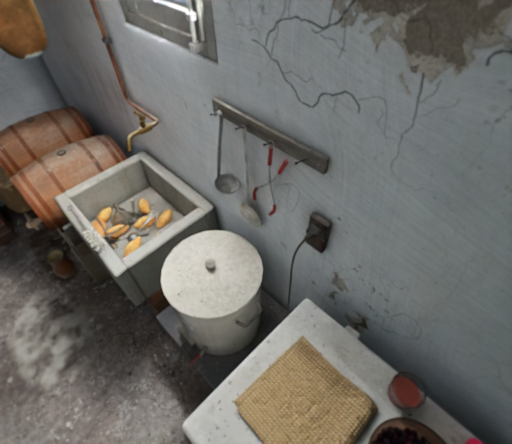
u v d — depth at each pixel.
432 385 0.959
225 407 0.842
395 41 0.497
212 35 0.812
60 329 1.868
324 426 0.802
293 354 0.920
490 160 0.495
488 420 0.859
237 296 1.062
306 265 1.112
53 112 1.966
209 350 1.299
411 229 0.687
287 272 1.253
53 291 2.033
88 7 1.226
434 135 0.536
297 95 0.709
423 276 0.738
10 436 1.527
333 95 0.640
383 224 0.740
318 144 0.748
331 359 0.916
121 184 1.633
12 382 1.684
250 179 1.063
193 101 1.044
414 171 0.603
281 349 0.938
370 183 0.699
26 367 1.732
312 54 0.620
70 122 1.963
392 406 0.834
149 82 1.203
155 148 1.556
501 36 0.405
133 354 1.762
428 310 0.788
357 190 0.740
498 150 0.480
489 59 0.427
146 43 1.058
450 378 0.875
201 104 1.020
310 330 0.973
